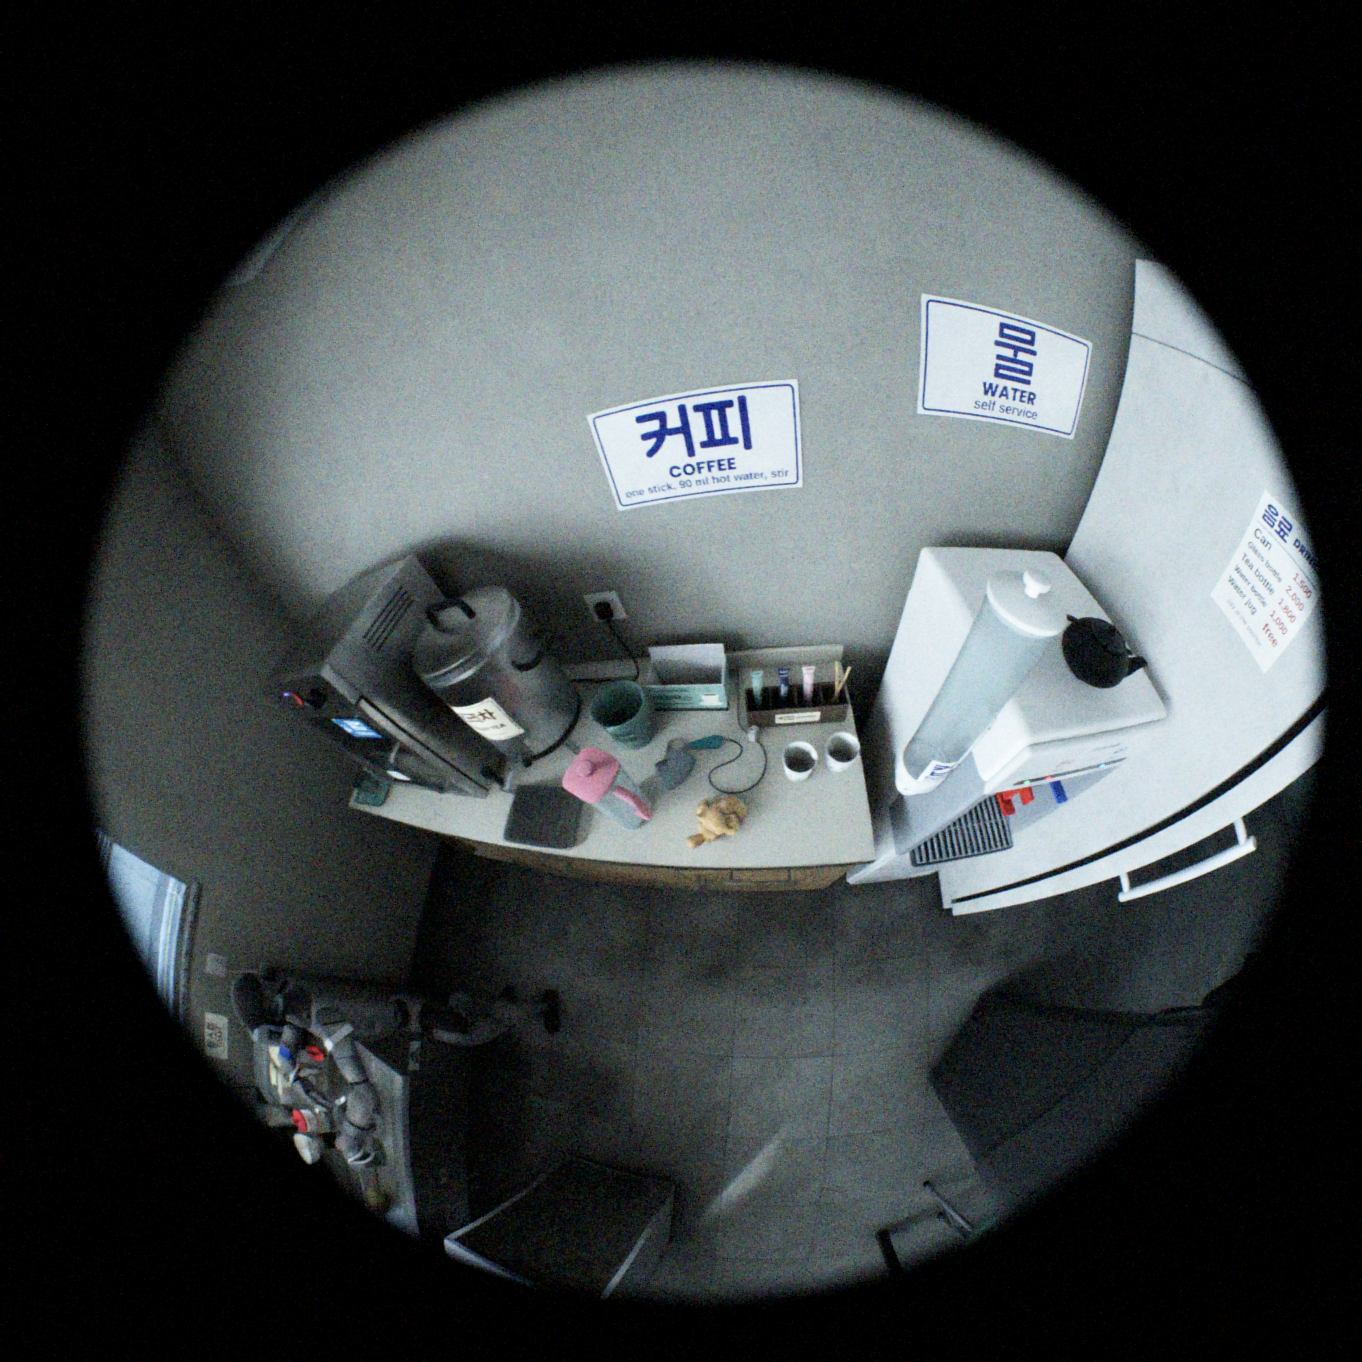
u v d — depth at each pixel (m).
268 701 0.801
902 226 0.210
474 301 0.320
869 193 0.177
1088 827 0.488
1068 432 0.383
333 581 0.784
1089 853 0.469
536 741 0.726
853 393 0.454
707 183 0.200
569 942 1.359
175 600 0.375
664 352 0.428
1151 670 0.343
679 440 0.548
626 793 0.634
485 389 0.452
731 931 1.314
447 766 0.735
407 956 1.197
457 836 0.825
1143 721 0.289
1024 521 0.565
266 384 0.274
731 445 0.551
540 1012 1.059
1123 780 0.404
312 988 0.370
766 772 0.812
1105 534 0.413
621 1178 0.567
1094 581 0.472
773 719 0.852
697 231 0.267
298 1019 0.280
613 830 0.785
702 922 1.356
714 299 0.356
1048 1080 0.281
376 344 0.326
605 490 0.631
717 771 0.836
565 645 0.998
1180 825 0.243
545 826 0.808
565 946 1.348
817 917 1.284
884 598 0.795
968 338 0.326
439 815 0.873
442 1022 0.629
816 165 0.155
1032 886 0.646
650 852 0.741
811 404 0.480
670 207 0.234
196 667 0.485
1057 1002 0.714
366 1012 0.447
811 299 0.341
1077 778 0.478
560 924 1.416
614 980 1.234
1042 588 0.238
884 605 0.812
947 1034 0.829
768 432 0.526
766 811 0.755
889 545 0.680
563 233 0.254
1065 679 0.362
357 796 0.948
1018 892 0.701
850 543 0.690
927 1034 0.857
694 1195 0.528
